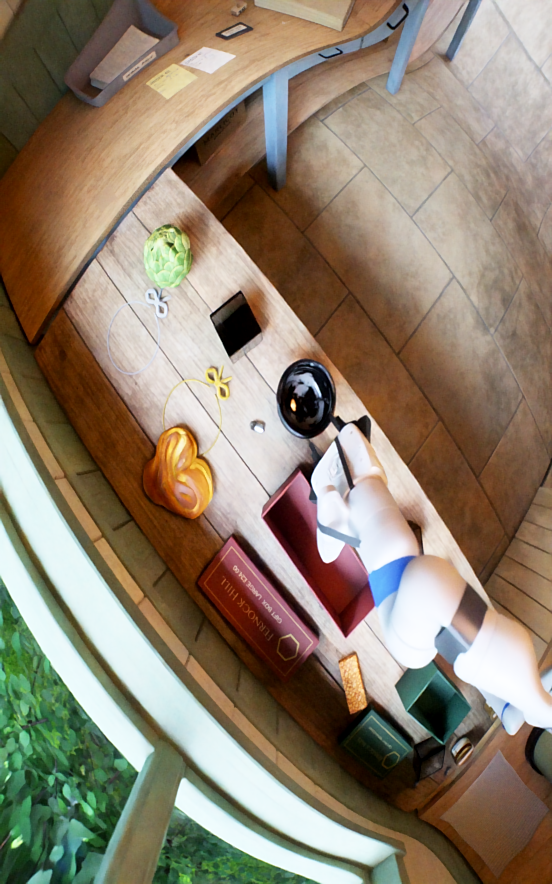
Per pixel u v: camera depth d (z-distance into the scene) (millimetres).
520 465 1707
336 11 793
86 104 882
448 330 1707
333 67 1450
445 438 1718
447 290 1703
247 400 889
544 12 1623
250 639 868
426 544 884
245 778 603
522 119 1637
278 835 606
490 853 867
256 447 891
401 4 926
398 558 478
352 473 593
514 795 860
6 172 896
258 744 696
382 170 1697
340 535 539
